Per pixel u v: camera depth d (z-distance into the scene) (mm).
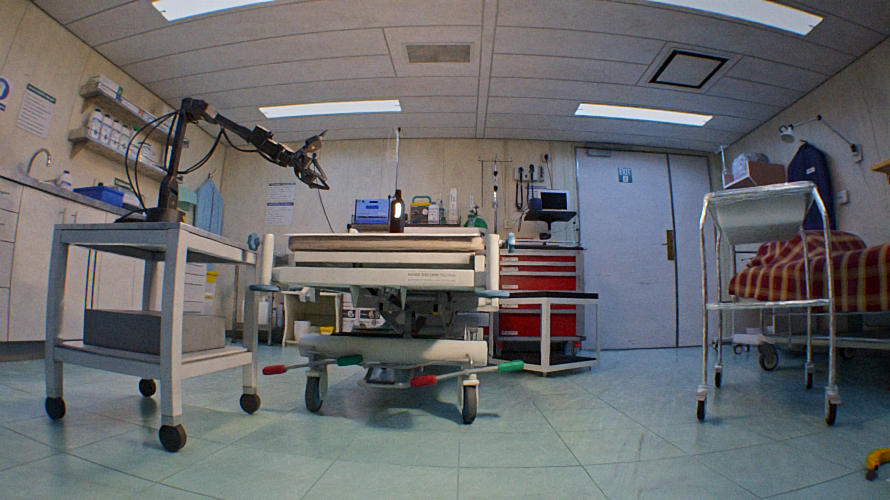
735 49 2202
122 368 827
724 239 3812
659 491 708
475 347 1360
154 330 911
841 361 1938
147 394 1246
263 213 4034
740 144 3528
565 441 1090
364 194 4015
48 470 550
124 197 2384
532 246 3321
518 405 1564
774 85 2517
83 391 1148
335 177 4051
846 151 2166
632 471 830
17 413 773
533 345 3765
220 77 2778
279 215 4020
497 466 914
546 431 1199
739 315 2920
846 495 507
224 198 4076
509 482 816
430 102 3323
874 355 1890
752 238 1465
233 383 1698
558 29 2298
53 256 861
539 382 2081
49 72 1805
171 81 2741
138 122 2623
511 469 892
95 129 2174
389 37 2437
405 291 1263
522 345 3769
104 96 2174
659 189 3915
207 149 3795
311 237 1238
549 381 2106
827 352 2348
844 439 770
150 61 2430
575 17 2164
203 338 1102
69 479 547
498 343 3261
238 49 2450
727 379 1847
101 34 2014
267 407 1351
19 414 771
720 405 1344
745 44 2128
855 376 1467
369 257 1226
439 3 2115
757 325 2901
